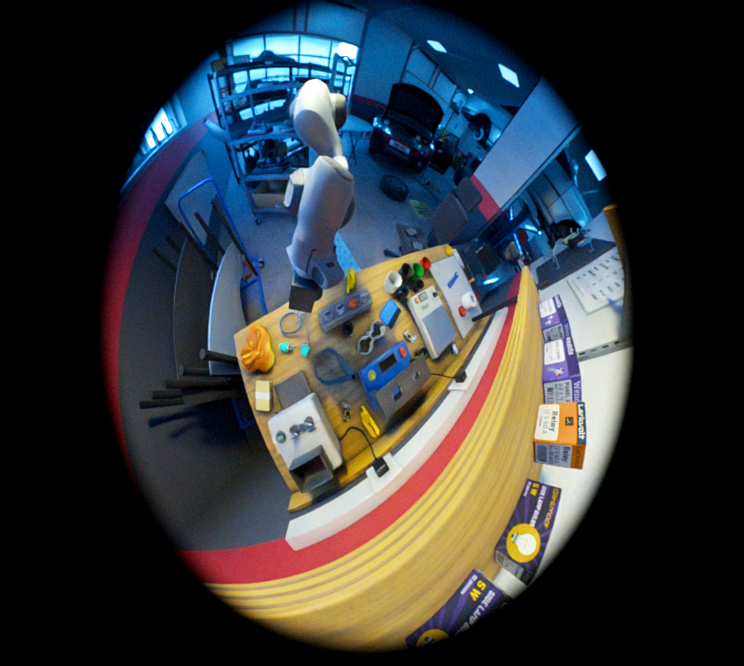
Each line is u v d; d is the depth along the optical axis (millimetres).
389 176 2323
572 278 199
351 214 299
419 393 545
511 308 598
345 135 3179
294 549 125
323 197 169
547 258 552
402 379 408
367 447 436
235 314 591
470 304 707
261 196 1185
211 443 467
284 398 401
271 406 379
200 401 344
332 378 472
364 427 454
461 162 5735
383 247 1909
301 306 286
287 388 413
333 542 148
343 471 363
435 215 1317
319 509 214
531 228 2472
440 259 826
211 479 322
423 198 2850
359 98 2499
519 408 58
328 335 507
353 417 454
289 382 420
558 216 623
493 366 386
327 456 296
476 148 4635
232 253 667
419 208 2573
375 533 152
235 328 561
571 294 185
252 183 1530
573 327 135
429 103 1326
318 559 110
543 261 605
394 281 644
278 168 1038
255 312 1214
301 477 256
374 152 2746
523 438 54
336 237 861
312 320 504
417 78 1910
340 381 475
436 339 569
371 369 469
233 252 681
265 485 401
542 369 99
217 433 563
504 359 87
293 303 273
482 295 1169
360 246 1798
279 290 1350
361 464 363
